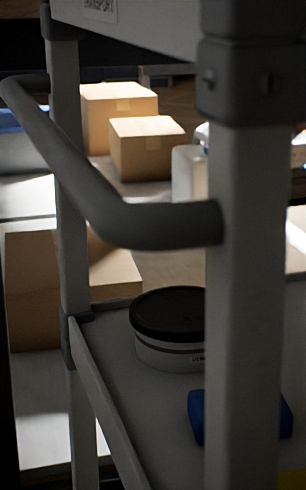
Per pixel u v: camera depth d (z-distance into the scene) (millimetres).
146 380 581
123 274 1345
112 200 266
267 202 258
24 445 1051
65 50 600
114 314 695
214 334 283
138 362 608
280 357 281
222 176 257
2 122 2501
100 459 1027
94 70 5510
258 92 242
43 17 591
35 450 1040
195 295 643
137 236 254
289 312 695
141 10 338
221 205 261
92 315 679
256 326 273
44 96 5391
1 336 884
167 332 575
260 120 245
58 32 588
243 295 267
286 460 484
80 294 671
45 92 611
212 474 304
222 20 236
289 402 549
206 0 247
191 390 530
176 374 589
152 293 646
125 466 489
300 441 503
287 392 562
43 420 1109
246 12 232
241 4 231
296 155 2684
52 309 1297
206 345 294
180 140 2354
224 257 264
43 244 1500
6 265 1394
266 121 246
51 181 2399
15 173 2474
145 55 834
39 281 1319
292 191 2729
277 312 274
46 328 1306
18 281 1320
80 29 593
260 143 250
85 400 707
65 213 643
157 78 5679
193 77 6295
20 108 469
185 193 1804
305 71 245
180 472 473
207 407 301
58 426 1094
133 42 357
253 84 240
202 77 259
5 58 794
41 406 1146
